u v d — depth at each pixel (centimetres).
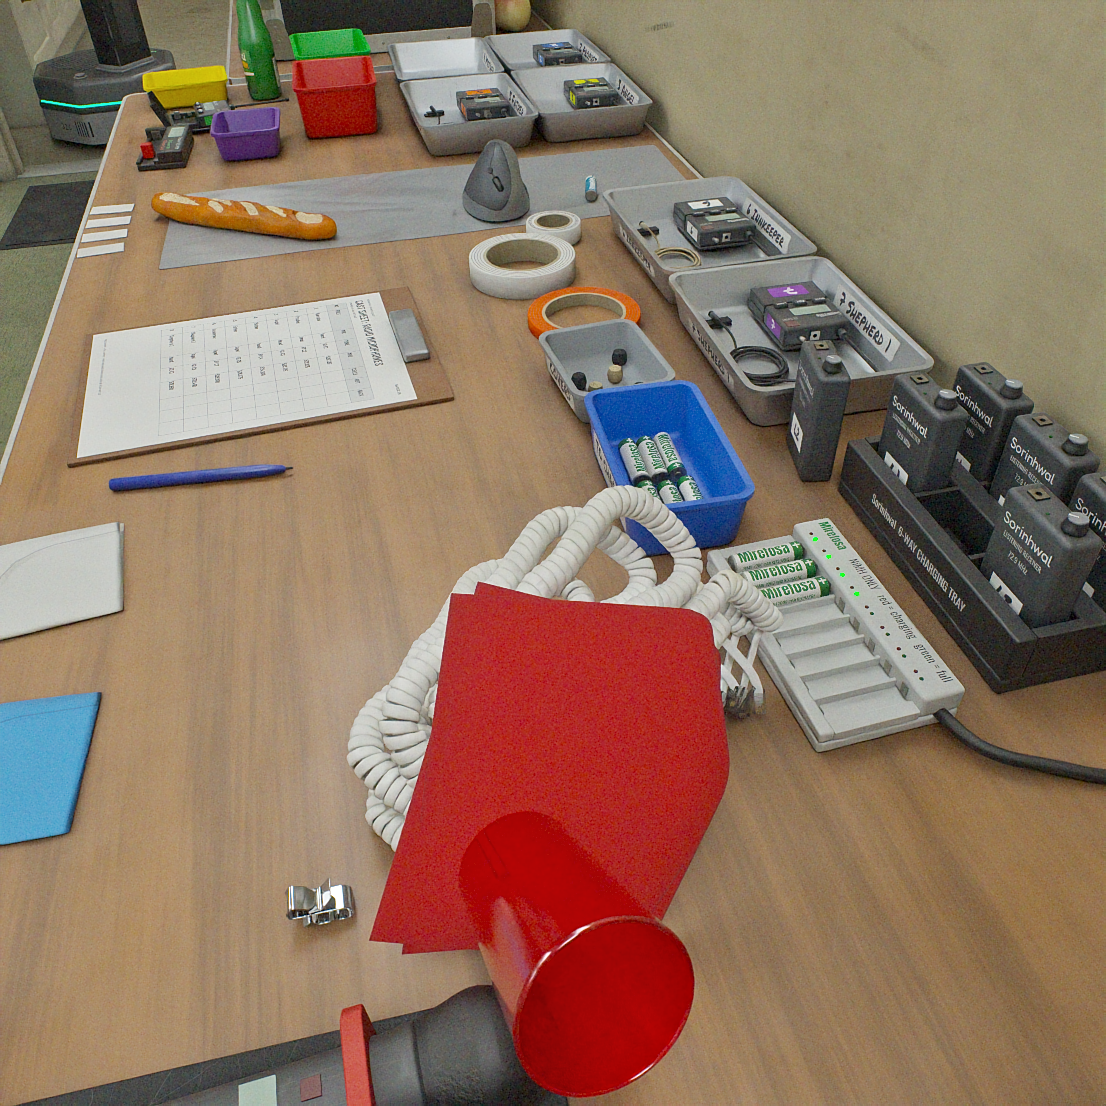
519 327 93.6
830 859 49.5
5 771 54.3
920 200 79.7
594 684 42.7
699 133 123.4
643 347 84.0
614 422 76.5
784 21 96.9
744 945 46.1
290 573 67.1
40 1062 42.8
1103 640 56.4
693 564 51.5
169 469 76.9
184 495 74.2
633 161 127.7
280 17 165.5
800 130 97.5
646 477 72.3
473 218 114.2
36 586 66.0
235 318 95.4
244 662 60.8
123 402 83.9
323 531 70.6
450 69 162.7
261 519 71.8
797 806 51.9
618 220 105.4
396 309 96.2
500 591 40.5
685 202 108.9
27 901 48.7
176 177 127.1
